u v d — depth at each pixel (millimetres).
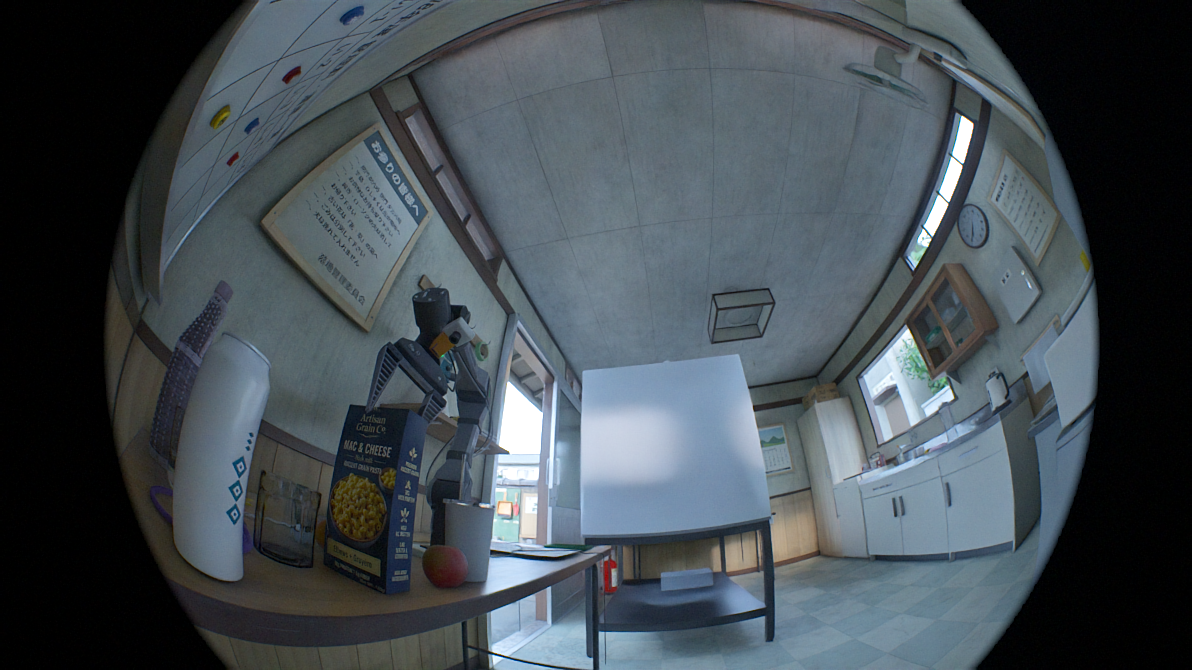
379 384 311
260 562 91
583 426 1756
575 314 2488
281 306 488
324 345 632
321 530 231
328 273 634
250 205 344
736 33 768
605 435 1702
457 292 1366
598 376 1923
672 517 1383
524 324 1999
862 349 2488
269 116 173
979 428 661
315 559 181
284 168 426
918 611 412
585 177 1486
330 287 637
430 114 1073
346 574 178
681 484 1471
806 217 1613
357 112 646
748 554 2667
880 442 2172
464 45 784
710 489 1424
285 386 485
